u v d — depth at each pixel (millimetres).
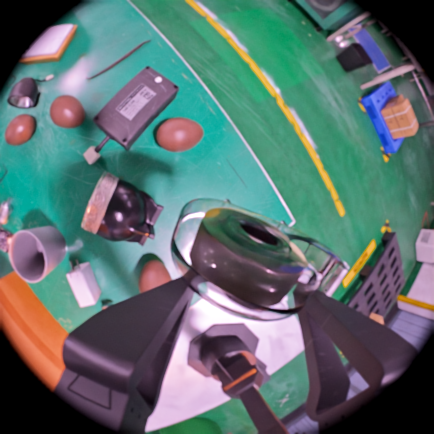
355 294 1441
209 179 403
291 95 1361
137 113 319
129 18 336
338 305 78
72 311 328
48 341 246
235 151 416
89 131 336
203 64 1177
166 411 488
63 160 323
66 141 323
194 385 516
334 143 1478
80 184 335
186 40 1137
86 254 340
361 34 1754
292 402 1502
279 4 1359
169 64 373
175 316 72
